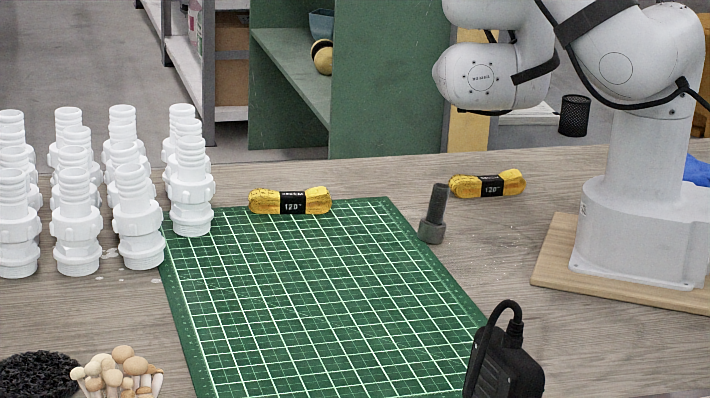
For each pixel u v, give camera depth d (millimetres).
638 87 1072
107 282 1166
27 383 964
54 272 1181
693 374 1056
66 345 1047
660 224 1178
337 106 2791
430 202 1281
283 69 3263
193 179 1246
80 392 976
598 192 1233
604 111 4422
